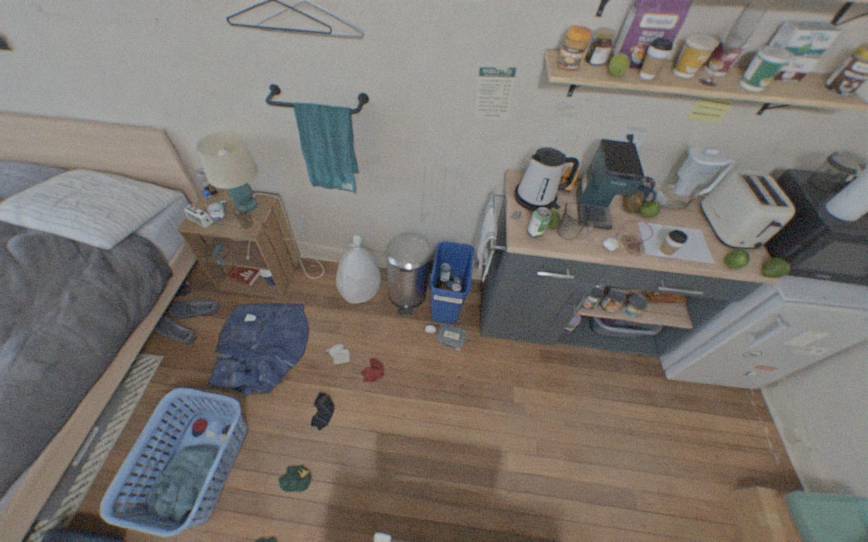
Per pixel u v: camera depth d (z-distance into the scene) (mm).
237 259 2139
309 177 1844
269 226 2028
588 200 1569
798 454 1849
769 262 1384
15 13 1525
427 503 1712
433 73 1494
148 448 1653
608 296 1778
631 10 1192
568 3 1255
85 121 1879
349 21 1346
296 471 1746
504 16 1308
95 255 1731
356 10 1354
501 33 1351
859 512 1501
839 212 1306
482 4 1289
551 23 1306
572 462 1832
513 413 1963
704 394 2054
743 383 1993
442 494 1735
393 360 2119
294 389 2005
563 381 2075
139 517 1557
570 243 1484
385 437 1875
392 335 2213
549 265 1542
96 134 1903
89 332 1570
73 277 1657
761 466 1846
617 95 1468
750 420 1977
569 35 1202
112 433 1856
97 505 1671
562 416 1962
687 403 2022
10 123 1921
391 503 1708
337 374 2061
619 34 1305
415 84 1539
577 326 2131
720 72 1266
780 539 1528
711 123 1506
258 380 1985
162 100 1757
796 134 1496
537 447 1868
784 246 1444
